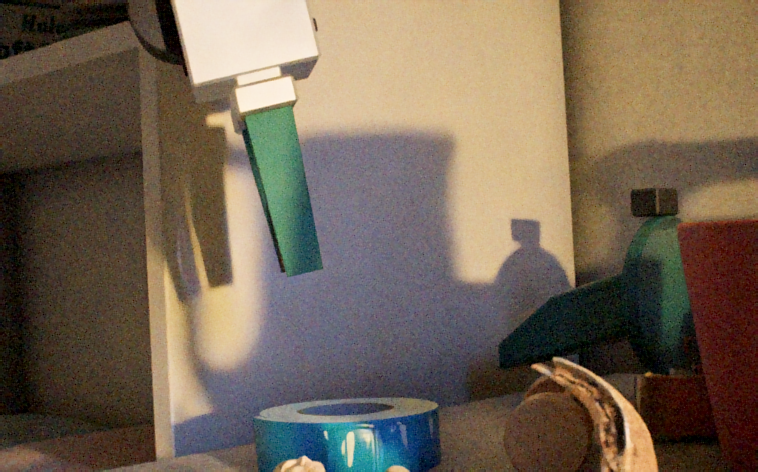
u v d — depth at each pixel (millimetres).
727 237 424
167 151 608
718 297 433
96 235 1274
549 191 843
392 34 735
